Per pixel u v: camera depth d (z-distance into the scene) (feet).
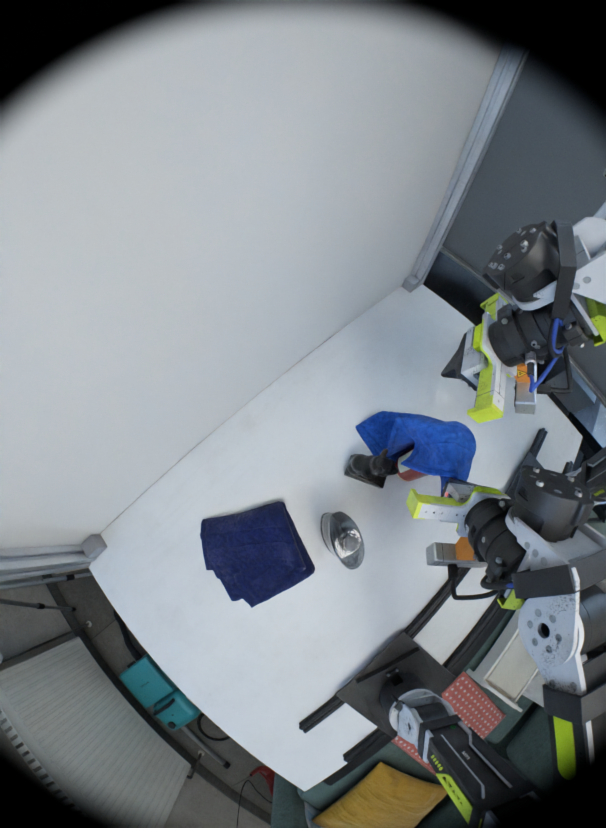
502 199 2.264
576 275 0.403
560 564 0.397
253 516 1.582
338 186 0.916
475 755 0.514
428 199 1.440
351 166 0.855
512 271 0.512
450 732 0.681
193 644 1.389
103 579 1.492
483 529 0.743
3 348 0.481
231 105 0.426
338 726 1.205
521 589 0.465
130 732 2.216
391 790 1.509
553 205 1.835
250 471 1.790
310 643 1.422
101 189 0.415
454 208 1.544
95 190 0.406
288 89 0.454
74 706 1.938
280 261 1.087
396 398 1.994
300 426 1.903
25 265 0.404
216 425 1.850
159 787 1.679
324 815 1.443
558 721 0.253
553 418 1.983
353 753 1.078
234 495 1.734
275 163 0.665
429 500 0.901
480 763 0.468
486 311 0.942
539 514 0.504
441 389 2.034
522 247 0.483
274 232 0.926
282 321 1.486
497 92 0.714
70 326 0.617
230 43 0.276
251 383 1.782
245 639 1.420
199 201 0.624
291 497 1.739
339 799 1.588
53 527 1.130
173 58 0.255
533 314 0.632
